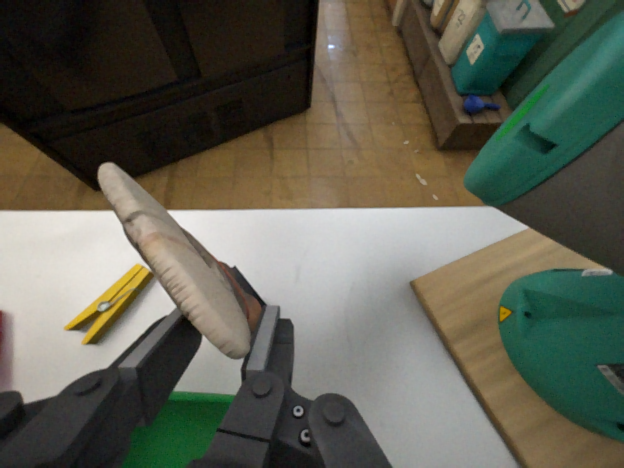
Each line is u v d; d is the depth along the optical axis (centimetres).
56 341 22.5
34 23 75.6
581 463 19.7
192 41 95.8
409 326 24.2
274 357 8.2
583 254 13.1
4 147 135.8
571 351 18.5
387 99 166.1
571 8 110.9
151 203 8.9
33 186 126.8
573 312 19.4
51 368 21.7
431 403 21.6
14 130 90.3
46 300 23.9
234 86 119.8
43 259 25.6
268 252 26.9
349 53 185.8
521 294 22.7
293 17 110.8
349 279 26.0
